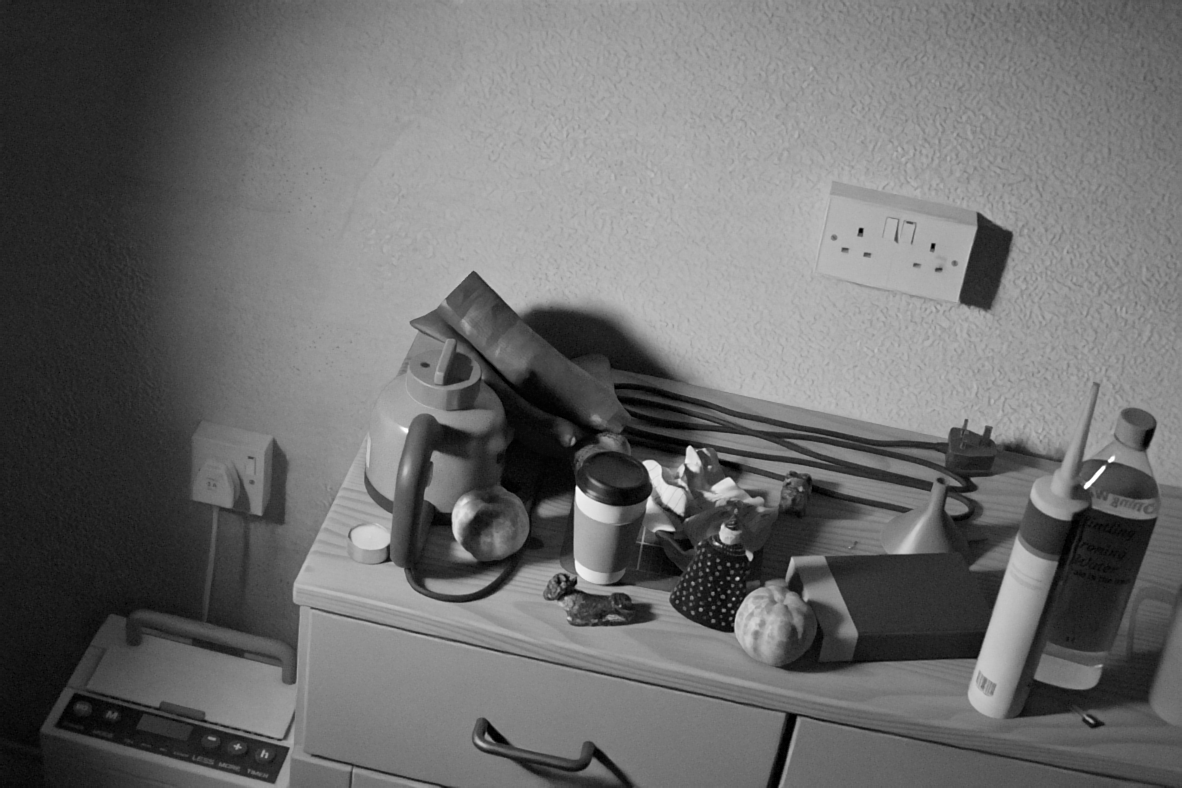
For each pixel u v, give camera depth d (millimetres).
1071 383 1952
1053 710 1638
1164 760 1599
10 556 2316
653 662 1627
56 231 2065
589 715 1673
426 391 1705
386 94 1917
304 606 1690
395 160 1953
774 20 1810
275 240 2025
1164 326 1900
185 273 2064
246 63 1925
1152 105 1785
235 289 2064
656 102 1874
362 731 1728
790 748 1657
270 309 2069
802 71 1832
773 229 1922
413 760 1736
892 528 1810
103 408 2175
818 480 1886
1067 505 1510
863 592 1693
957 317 1937
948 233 1854
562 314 2012
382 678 1692
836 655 1650
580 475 1654
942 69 1806
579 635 1642
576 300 2001
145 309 2097
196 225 2031
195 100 1955
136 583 2301
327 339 2076
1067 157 1828
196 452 2140
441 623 1640
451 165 1946
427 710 1702
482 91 1899
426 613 1640
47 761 1961
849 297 1946
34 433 2212
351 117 1937
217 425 2154
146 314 2100
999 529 1858
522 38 1863
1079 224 1861
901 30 1793
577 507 1664
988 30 1778
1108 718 1638
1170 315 1893
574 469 1811
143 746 1943
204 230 2033
